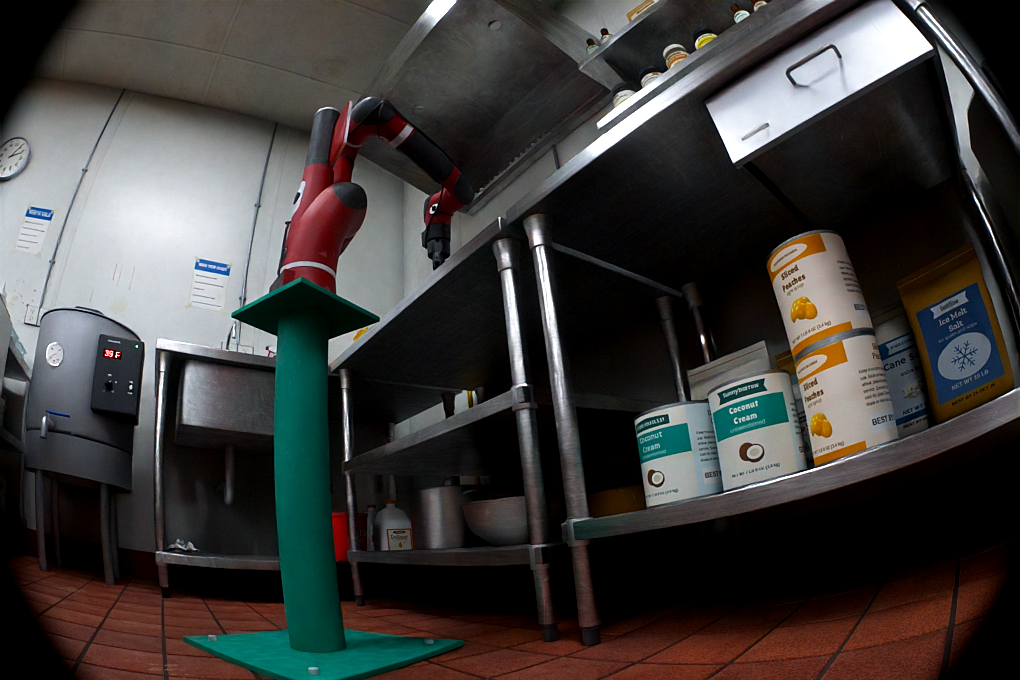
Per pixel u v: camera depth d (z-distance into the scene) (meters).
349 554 1.606
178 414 1.522
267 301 0.954
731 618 0.761
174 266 2.222
